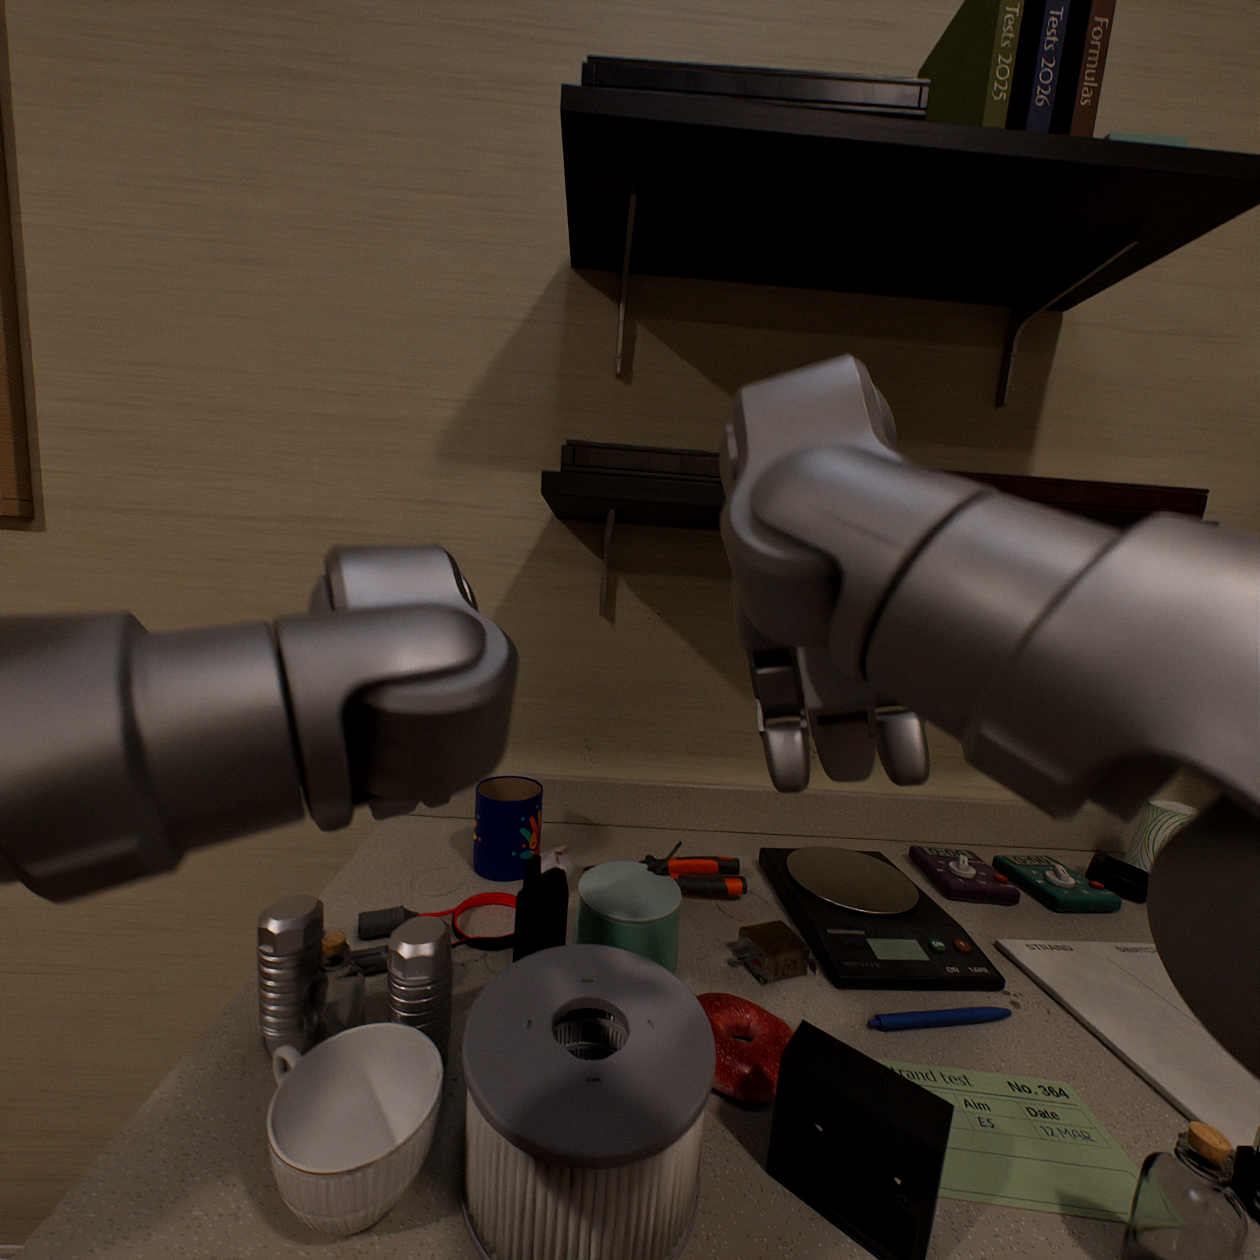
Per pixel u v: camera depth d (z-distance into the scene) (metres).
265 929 0.386
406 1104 0.348
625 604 0.776
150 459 0.731
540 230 0.703
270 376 0.720
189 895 0.821
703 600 0.778
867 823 0.814
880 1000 0.498
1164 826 0.722
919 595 0.125
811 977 0.521
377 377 0.724
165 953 0.833
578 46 0.675
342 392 0.725
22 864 0.108
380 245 0.701
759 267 0.679
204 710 0.125
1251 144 0.712
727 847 0.765
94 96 0.669
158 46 0.663
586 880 0.519
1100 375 0.748
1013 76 0.565
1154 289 0.734
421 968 0.368
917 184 0.524
